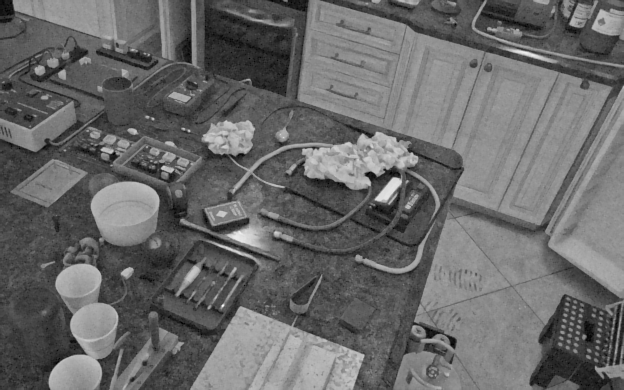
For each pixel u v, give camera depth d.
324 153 1.522
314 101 2.869
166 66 1.850
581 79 2.272
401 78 2.571
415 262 1.303
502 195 2.710
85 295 1.041
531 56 2.262
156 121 1.624
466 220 2.853
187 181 1.446
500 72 2.383
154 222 1.267
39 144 1.453
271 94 1.805
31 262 1.196
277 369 0.999
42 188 1.363
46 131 1.461
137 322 1.116
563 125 2.405
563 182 2.561
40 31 1.928
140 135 1.566
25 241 1.236
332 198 1.462
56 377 0.935
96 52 1.856
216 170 1.492
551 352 2.047
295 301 1.200
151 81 1.780
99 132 1.551
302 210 1.415
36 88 1.672
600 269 2.453
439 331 2.162
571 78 2.284
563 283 2.603
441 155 1.663
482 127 2.555
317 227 1.359
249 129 1.607
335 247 1.333
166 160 1.477
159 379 1.031
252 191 1.446
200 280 1.209
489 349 2.280
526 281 2.588
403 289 1.260
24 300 0.919
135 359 1.022
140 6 3.454
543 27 2.478
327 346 1.122
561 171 2.532
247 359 1.080
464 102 2.513
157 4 3.621
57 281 1.058
